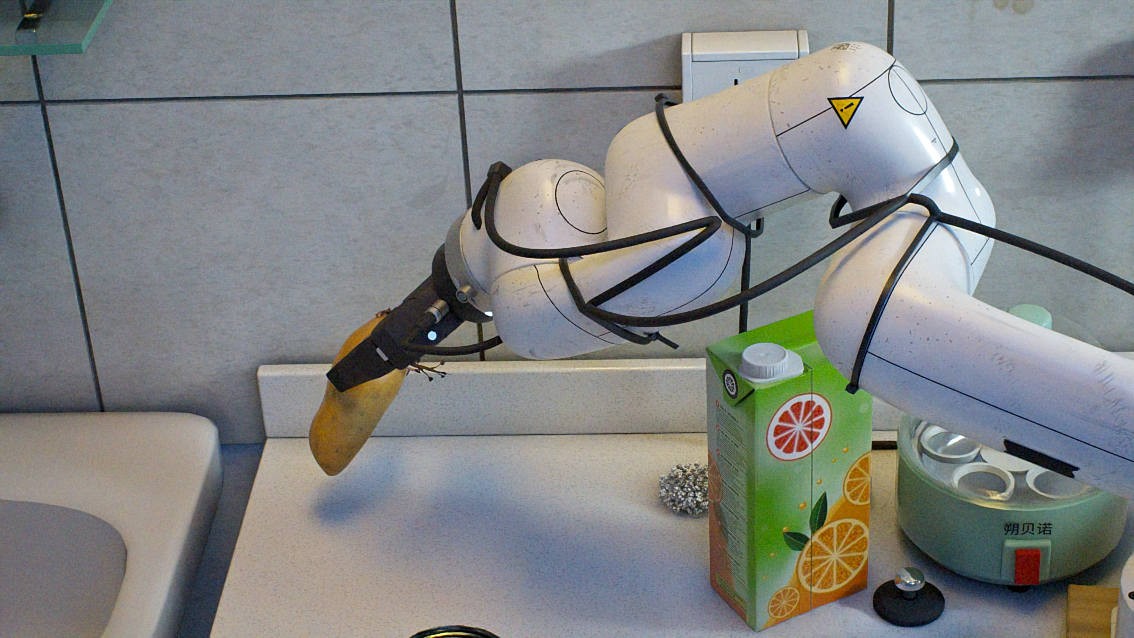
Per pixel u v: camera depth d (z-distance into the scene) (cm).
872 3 149.9
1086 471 117.3
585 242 135.2
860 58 124.0
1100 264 159.8
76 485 161.8
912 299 117.4
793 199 128.1
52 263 164.1
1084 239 158.7
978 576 147.9
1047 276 160.5
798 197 127.8
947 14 150.1
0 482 162.6
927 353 117.2
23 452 165.8
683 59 149.0
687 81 149.8
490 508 160.2
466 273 140.1
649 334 136.3
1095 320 162.3
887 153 123.8
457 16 151.9
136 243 162.8
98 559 160.8
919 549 153.6
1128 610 133.3
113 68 155.3
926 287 117.7
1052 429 116.3
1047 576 146.2
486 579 153.2
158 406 170.5
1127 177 155.9
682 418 166.3
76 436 167.2
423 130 156.7
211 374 168.7
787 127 124.8
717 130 127.5
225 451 173.0
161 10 152.8
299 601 152.1
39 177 160.3
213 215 161.2
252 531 159.2
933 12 150.0
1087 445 116.0
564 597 151.0
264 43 153.7
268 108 156.4
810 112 123.9
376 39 153.1
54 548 162.3
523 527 158.0
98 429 167.9
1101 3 149.1
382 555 156.1
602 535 156.8
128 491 160.8
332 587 153.2
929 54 151.7
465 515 159.6
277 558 156.4
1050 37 150.6
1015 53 151.3
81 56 154.9
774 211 129.8
